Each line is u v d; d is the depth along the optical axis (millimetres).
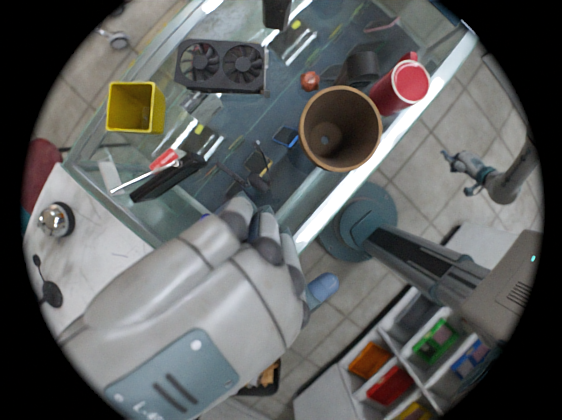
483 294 421
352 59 337
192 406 73
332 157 458
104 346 62
